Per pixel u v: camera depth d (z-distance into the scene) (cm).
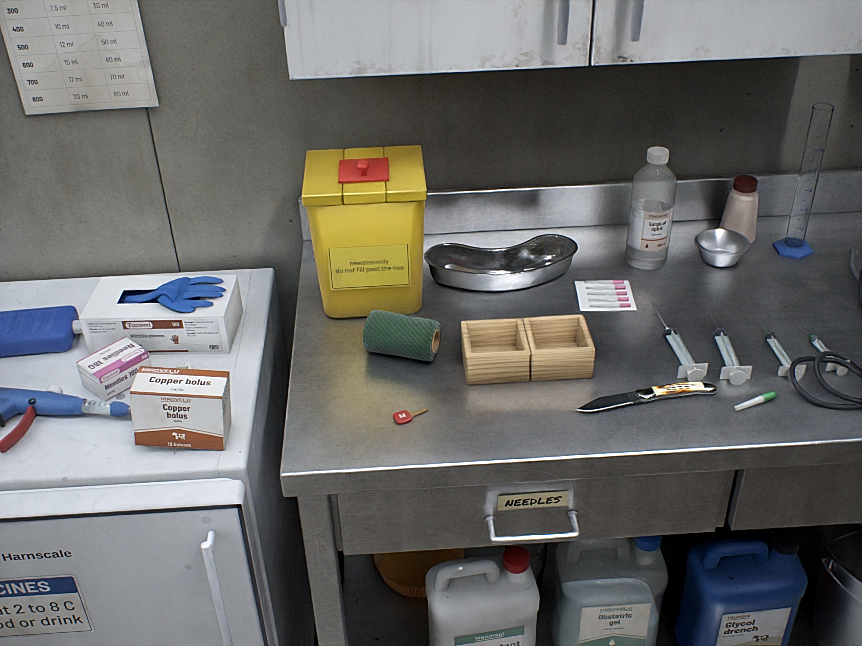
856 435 120.8
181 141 156.0
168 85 150.6
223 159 158.2
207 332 145.3
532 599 158.4
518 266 155.5
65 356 148.2
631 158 162.4
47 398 135.0
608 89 155.2
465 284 150.1
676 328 141.2
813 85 156.9
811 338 136.5
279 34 147.1
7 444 129.1
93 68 147.8
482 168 161.9
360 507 124.1
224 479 126.9
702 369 130.9
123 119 153.3
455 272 149.0
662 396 127.6
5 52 146.2
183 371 128.1
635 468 120.6
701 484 125.4
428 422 125.2
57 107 150.8
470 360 128.9
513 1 121.6
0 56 146.5
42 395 135.5
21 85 148.5
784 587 159.2
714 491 126.2
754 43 126.4
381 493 122.9
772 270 153.9
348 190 133.1
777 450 120.2
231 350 148.3
